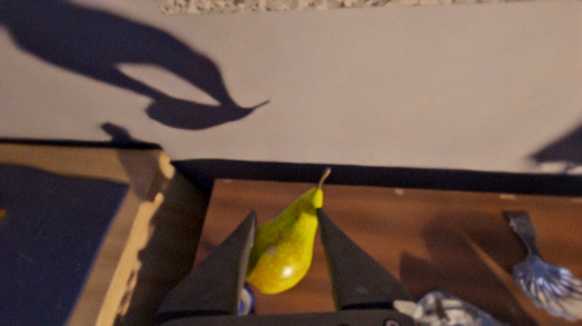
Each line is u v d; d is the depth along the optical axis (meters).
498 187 0.411
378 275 0.133
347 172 0.415
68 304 0.287
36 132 0.394
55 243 0.322
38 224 0.337
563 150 0.302
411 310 0.122
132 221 0.327
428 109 0.261
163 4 0.172
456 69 0.213
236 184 0.381
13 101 0.322
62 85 0.284
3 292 0.300
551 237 0.307
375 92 0.246
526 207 0.326
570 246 0.301
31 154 0.394
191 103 0.290
